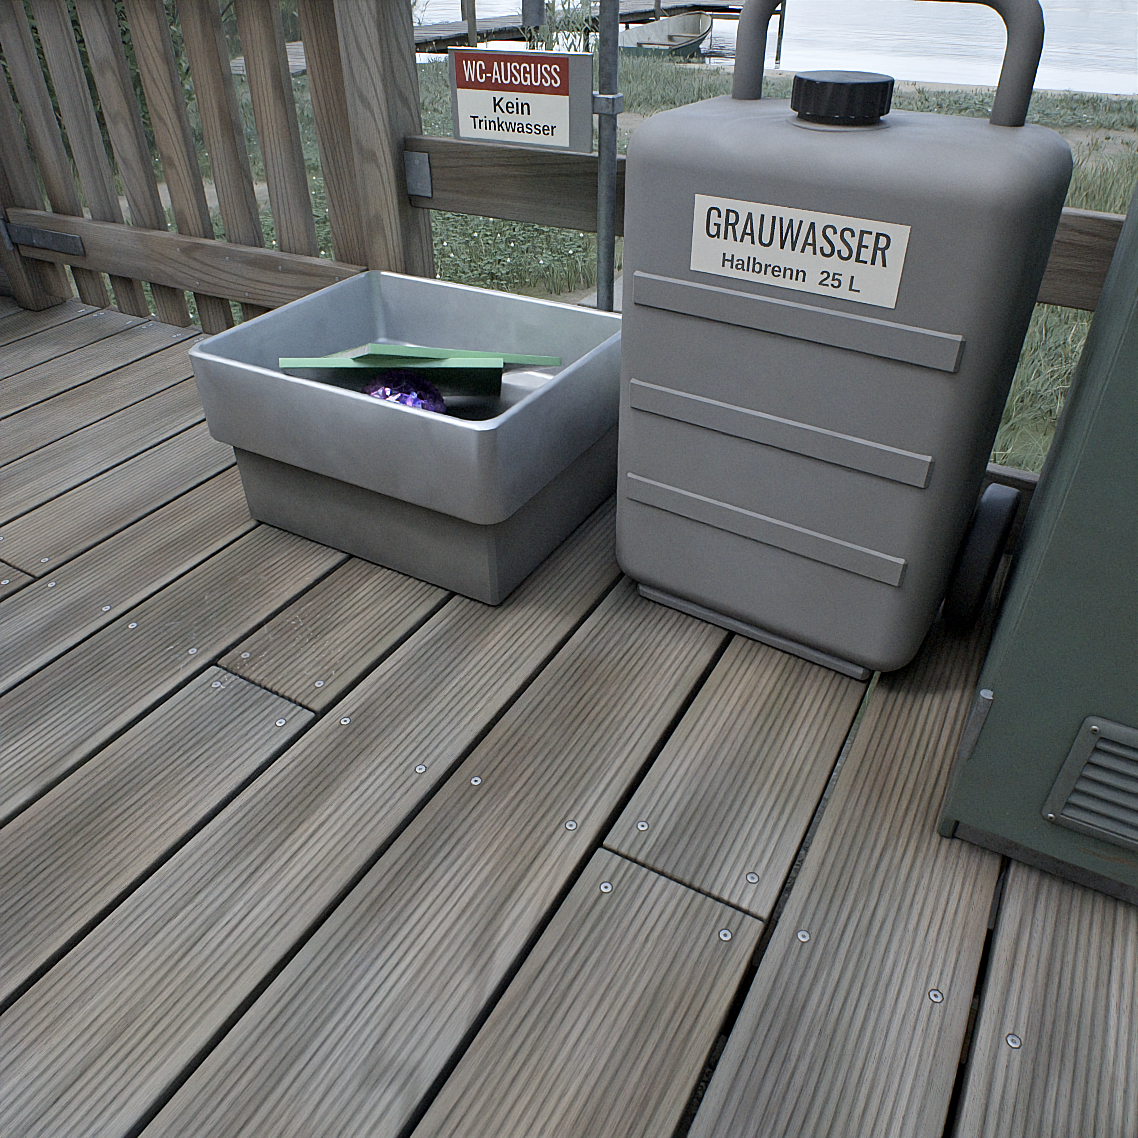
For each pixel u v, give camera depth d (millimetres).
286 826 722
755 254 685
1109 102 7872
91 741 797
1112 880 649
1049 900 658
